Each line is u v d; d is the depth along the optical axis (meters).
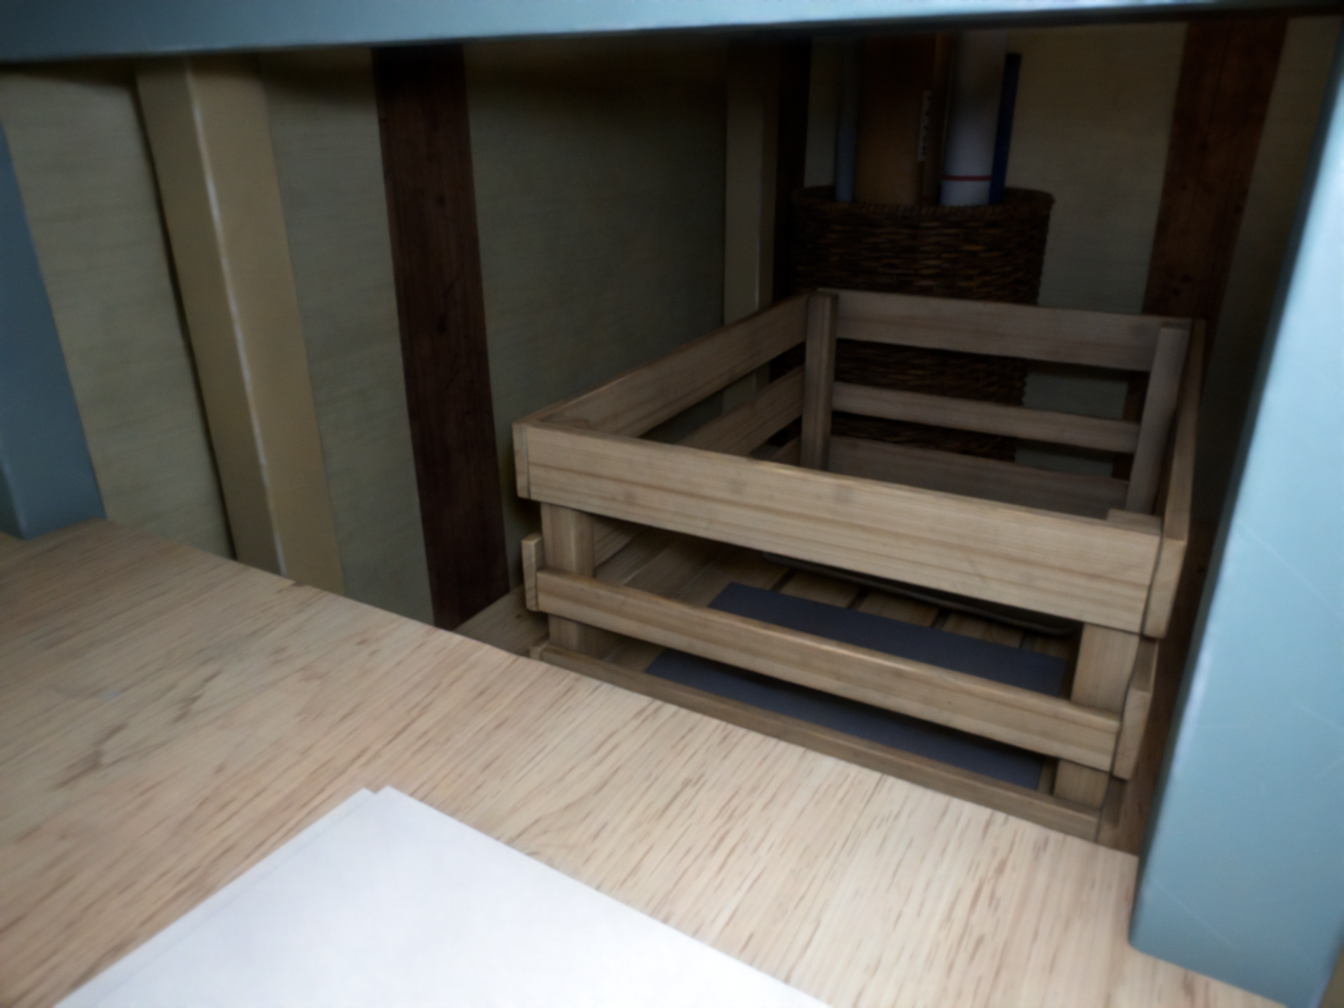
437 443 0.762
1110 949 0.228
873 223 0.999
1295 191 1.061
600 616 0.532
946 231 0.980
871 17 0.197
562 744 0.303
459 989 0.206
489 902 0.228
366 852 0.243
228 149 0.435
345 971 0.210
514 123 0.783
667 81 0.975
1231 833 0.206
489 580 0.857
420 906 0.227
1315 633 0.184
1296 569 0.182
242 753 0.299
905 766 0.468
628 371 0.608
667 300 1.061
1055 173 1.174
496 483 0.839
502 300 0.812
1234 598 0.189
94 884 0.249
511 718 0.316
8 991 0.219
